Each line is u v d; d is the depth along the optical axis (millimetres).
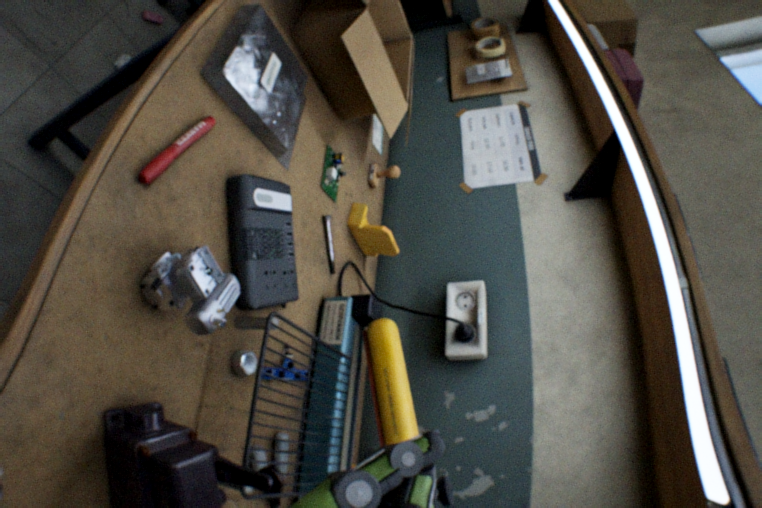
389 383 545
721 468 300
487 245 857
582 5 835
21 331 196
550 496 548
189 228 384
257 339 476
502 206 894
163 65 344
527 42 1186
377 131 1032
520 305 761
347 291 755
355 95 740
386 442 507
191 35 383
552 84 1042
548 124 971
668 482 434
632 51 836
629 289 686
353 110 776
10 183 717
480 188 942
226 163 449
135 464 221
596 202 809
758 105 752
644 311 603
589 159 871
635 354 619
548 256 791
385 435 512
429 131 1107
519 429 637
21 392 190
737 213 651
